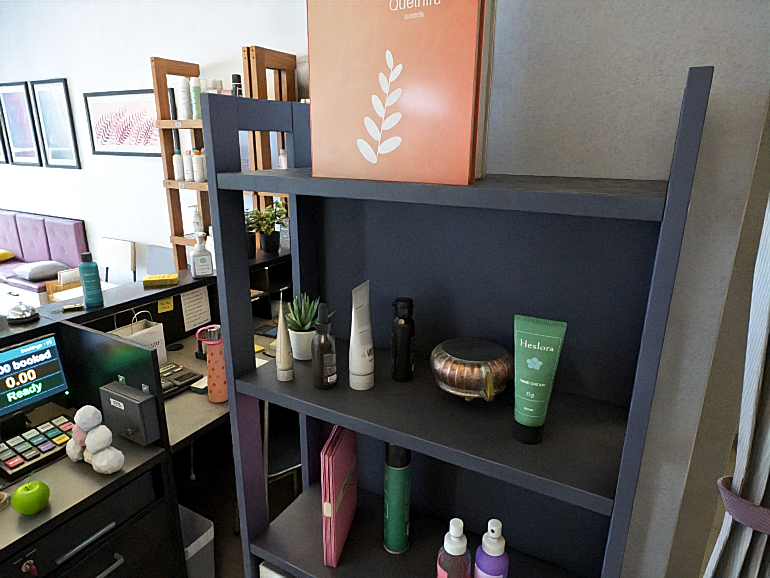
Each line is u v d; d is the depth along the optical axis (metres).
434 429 0.660
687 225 0.636
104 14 3.486
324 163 0.634
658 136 0.627
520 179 0.632
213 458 2.467
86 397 1.598
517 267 0.751
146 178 3.706
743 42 0.564
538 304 0.750
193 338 2.235
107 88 3.668
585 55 0.644
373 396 0.744
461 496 0.911
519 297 0.762
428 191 0.548
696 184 0.620
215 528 2.120
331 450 0.794
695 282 0.647
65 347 1.584
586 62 0.645
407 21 0.531
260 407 2.745
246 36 2.937
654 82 0.615
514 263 0.752
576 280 0.713
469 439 0.639
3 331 1.480
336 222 0.895
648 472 0.739
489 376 0.650
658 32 0.600
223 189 0.716
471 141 0.540
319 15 0.585
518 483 0.585
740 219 0.607
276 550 0.873
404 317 0.758
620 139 0.648
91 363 1.528
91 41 3.624
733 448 2.710
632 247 0.667
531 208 0.498
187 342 2.191
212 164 0.696
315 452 1.037
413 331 0.771
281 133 2.850
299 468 2.512
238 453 0.835
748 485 0.592
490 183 0.568
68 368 1.609
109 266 3.967
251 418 0.843
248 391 0.785
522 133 0.707
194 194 3.494
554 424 0.674
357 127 0.595
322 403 0.723
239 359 0.797
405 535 0.864
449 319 0.831
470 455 0.608
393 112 0.566
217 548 2.017
